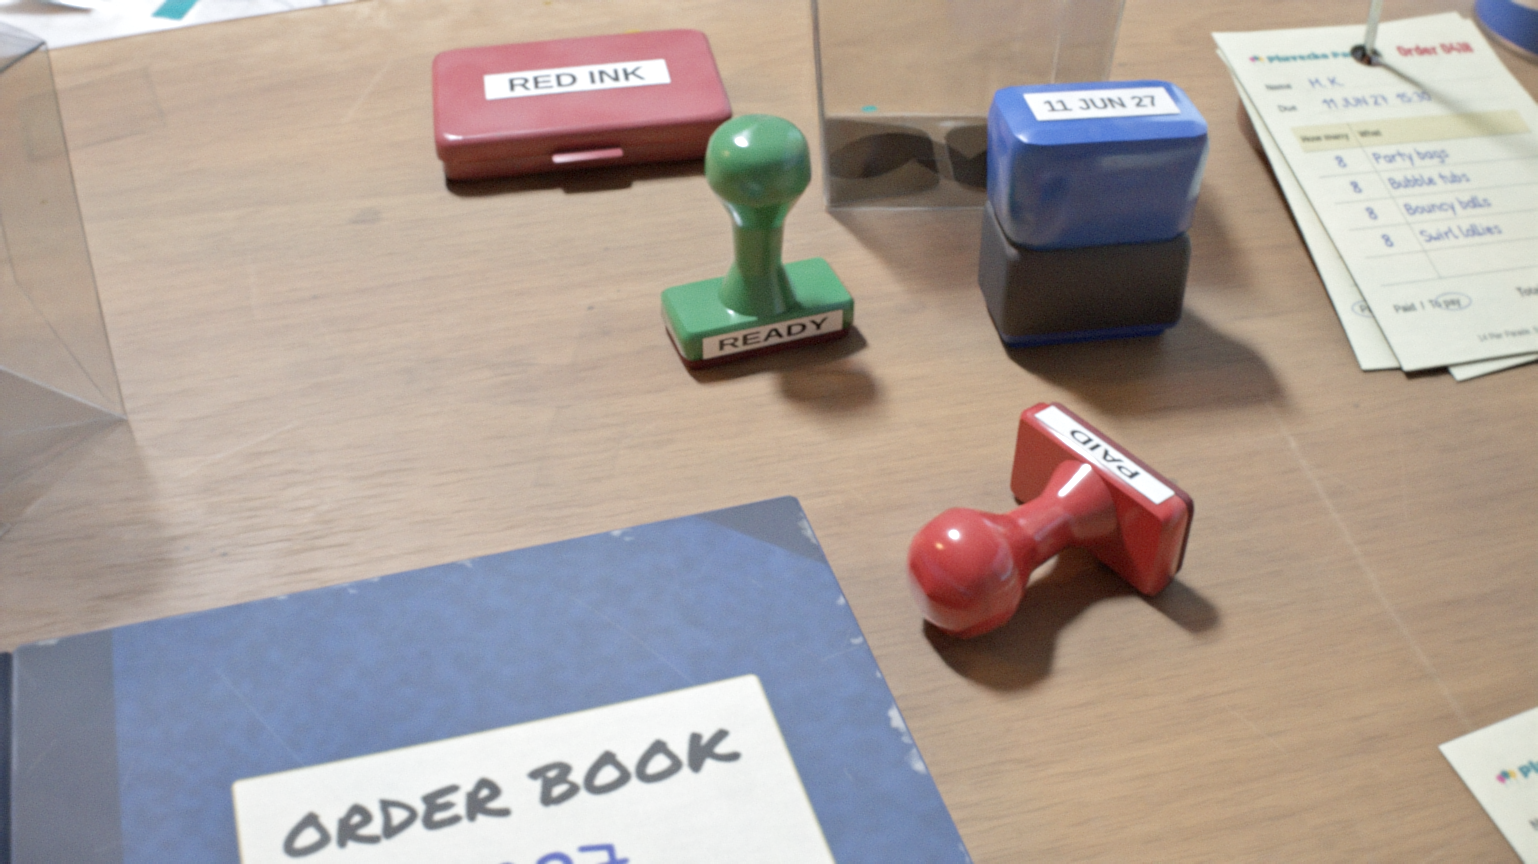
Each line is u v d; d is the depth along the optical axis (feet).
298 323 1.631
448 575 1.295
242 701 1.192
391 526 1.415
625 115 1.827
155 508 1.426
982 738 1.250
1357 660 1.307
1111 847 1.172
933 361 1.595
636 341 1.613
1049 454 1.391
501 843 1.104
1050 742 1.247
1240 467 1.485
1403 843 1.168
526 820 1.120
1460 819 1.183
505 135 1.797
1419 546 1.408
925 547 1.289
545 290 1.675
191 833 1.099
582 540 1.327
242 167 1.855
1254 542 1.412
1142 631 1.333
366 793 1.132
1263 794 1.206
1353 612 1.348
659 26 2.113
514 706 1.196
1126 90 1.538
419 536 1.407
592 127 1.811
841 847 1.107
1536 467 1.488
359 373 1.572
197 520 1.416
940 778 1.221
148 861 1.079
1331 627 1.335
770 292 1.573
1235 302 1.677
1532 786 1.201
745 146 1.485
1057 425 1.387
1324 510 1.442
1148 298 1.587
